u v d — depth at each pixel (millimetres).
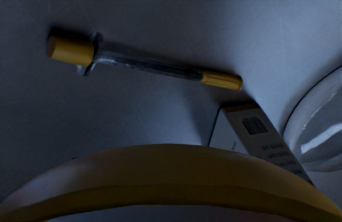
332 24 296
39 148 279
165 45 263
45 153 283
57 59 232
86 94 266
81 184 84
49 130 273
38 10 225
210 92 298
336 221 51
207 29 266
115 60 246
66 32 237
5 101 250
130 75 268
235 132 296
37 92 254
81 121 277
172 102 292
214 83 282
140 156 92
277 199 51
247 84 304
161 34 257
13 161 279
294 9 278
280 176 92
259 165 94
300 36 293
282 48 295
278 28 283
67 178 89
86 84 261
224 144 308
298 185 92
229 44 278
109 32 245
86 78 259
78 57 234
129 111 285
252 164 94
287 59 302
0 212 90
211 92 298
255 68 298
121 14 241
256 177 88
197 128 315
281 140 296
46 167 291
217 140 316
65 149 287
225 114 305
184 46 268
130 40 253
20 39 231
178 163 88
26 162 283
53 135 276
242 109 309
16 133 266
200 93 295
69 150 288
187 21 258
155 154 92
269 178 89
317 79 325
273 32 284
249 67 295
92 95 268
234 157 95
